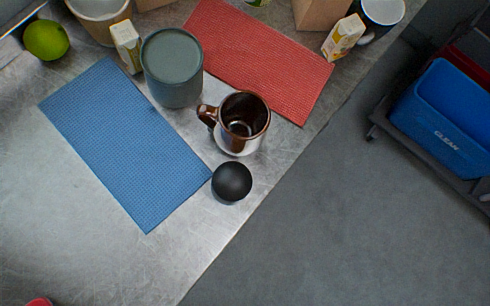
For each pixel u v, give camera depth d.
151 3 0.730
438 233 1.653
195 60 0.621
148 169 0.664
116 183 0.651
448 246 1.644
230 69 0.733
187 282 0.630
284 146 0.712
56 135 0.663
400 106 1.449
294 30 0.778
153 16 0.745
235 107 0.675
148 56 0.612
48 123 0.666
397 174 1.698
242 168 0.621
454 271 1.619
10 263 0.603
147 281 0.622
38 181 0.640
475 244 1.662
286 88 0.738
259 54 0.749
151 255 0.633
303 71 0.752
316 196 1.625
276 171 0.698
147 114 0.689
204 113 0.593
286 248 1.553
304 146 0.717
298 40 0.773
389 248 1.608
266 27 0.768
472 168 1.434
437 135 1.417
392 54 1.855
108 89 0.692
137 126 0.681
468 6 1.532
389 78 1.819
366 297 1.544
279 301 1.497
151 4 0.733
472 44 1.237
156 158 0.671
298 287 1.520
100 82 0.693
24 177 0.638
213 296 1.470
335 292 1.533
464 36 1.235
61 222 0.628
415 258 1.612
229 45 0.746
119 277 0.618
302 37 0.776
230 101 0.632
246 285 1.496
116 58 0.713
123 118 0.682
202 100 0.714
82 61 0.703
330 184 1.646
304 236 1.575
